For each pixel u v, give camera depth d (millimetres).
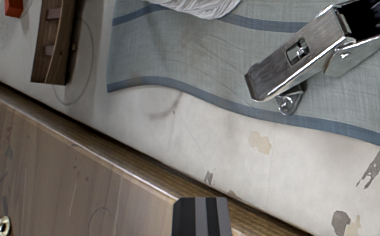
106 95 349
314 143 242
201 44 292
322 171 238
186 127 296
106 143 348
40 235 353
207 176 283
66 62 373
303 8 250
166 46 311
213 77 283
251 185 264
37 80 378
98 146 334
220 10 273
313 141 242
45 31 384
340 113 231
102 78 353
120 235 294
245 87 268
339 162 233
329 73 222
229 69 277
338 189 233
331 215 234
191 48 296
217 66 282
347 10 219
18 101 419
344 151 232
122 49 338
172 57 306
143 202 283
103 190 308
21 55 437
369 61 226
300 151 247
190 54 296
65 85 384
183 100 300
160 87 313
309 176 242
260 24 266
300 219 244
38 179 360
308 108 243
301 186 245
